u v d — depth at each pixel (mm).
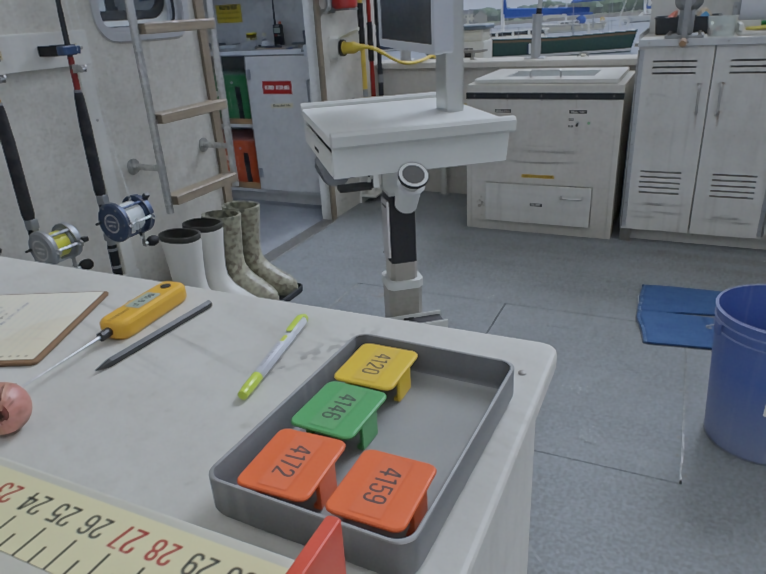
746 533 1368
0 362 578
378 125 1323
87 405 514
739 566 1291
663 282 2570
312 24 3156
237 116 3905
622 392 1877
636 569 1298
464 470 391
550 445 1672
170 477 427
